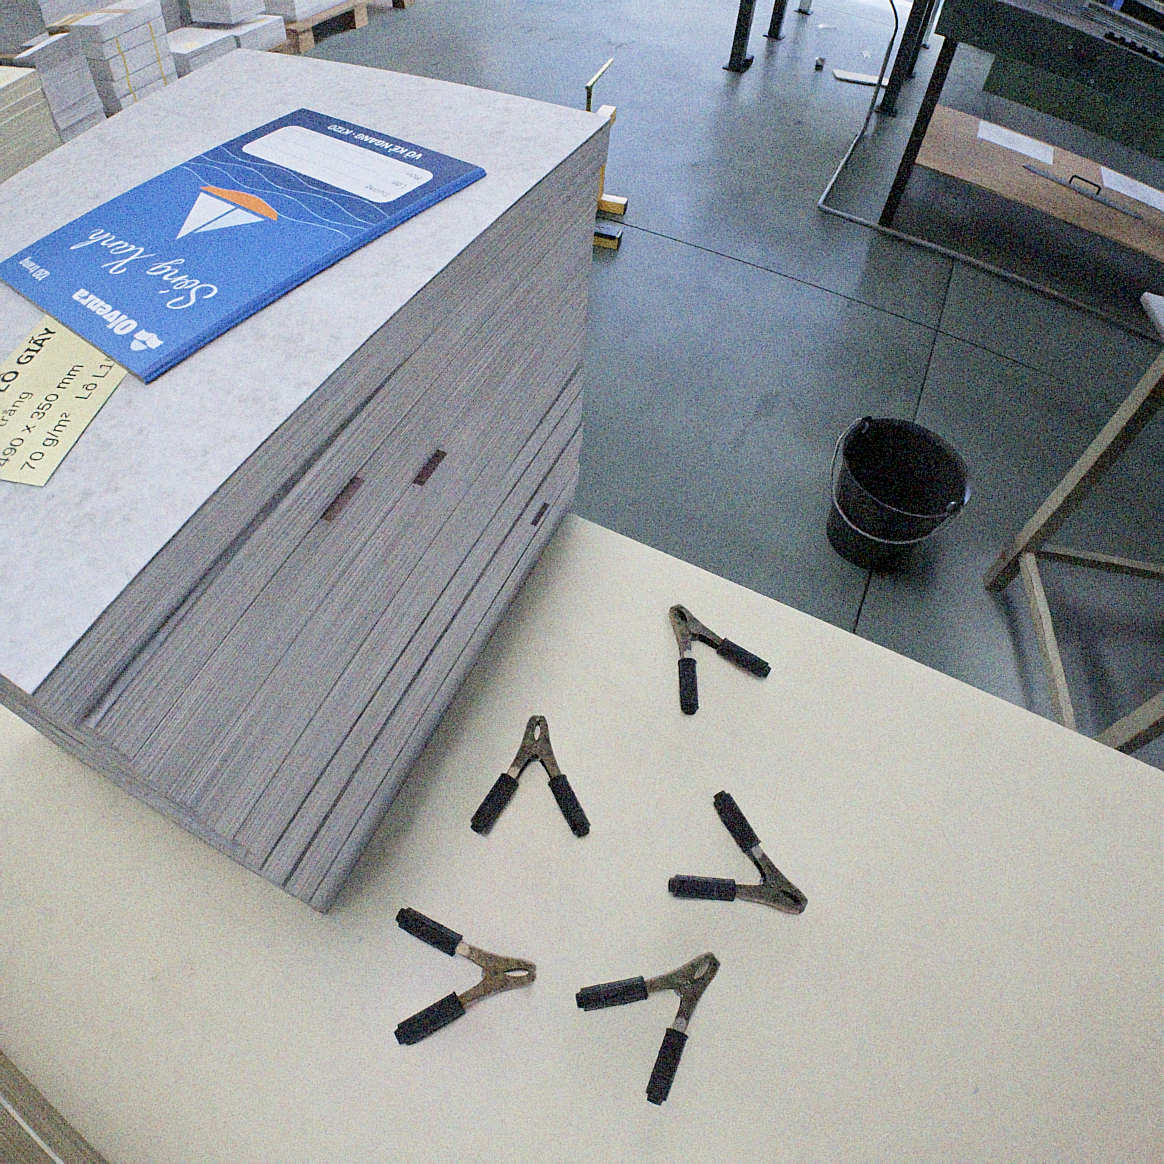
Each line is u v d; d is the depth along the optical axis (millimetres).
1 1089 411
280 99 482
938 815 639
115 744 258
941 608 1700
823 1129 492
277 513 309
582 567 776
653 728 676
